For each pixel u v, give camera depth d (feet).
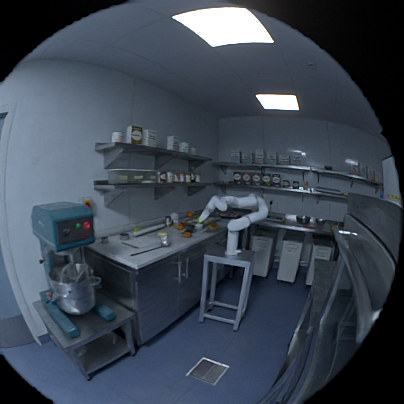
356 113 4.597
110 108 5.518
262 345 4.952
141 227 7.320
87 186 5.433
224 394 3.206
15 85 2.481
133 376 3.870
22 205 3.842
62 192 4.797
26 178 3.834
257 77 5.444
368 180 6.010
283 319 6.095
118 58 4.439
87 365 3.532
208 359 4.648
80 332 3.454
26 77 2.689
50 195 4.506
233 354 4.760
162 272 5.073
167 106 7.634
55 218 2.975
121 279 4.606
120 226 6.531
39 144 3.945
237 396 3.045
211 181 11.403
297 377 1.169
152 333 5.012
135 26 2.742
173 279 5.510
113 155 5.453
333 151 7.816
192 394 3.313
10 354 2.538
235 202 5.739
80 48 3.209
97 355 4.010
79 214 3.369
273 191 10.345
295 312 6.362
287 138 9.323
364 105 3.112
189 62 5.010
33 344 3.878
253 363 4.233
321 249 7.169
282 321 5.989
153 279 4.817
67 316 3.901
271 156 9.529
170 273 5.360
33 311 4.059
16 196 3.660
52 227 2.945
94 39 2.951
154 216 7.952
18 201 3.728
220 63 4.897
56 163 4.497
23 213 3.890
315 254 7.416
